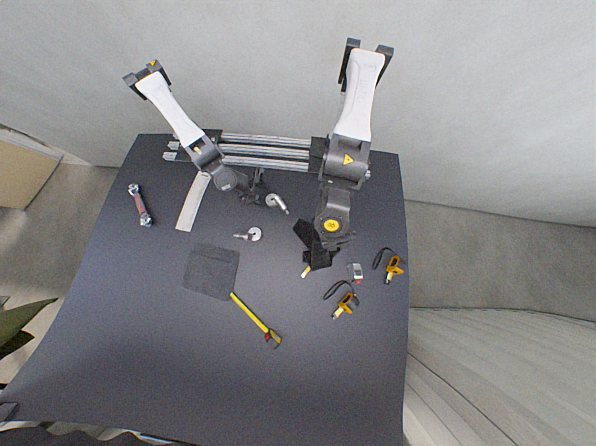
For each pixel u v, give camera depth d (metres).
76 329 0.504
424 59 0.497
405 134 0.863
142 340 0.503
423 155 0.991
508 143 0.728
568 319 1.145
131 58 0.597
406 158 1.053
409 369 0.584
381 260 0.601
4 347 0.952
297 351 0.507
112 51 0.569
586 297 1.299
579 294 1.306
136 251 0.609
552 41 0.397
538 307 1.268
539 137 0.658
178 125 0.359
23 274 1.377
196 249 0.608
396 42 0.471
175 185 0.704
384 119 0.799
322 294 0.566
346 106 0.257
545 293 1.307
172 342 0.507
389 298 0.558
